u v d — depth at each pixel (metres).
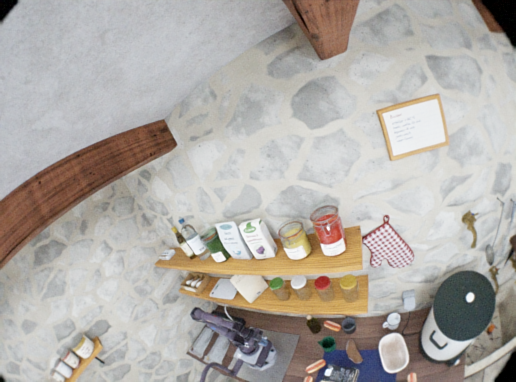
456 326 0.273
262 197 0.791
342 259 0.562
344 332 0.893
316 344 0.930
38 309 0.481
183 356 1.220
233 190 0.838
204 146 0.780
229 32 0.350
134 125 0.635
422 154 0.425
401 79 0.351
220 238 0.858
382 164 0.512
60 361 0.388
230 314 1.520
